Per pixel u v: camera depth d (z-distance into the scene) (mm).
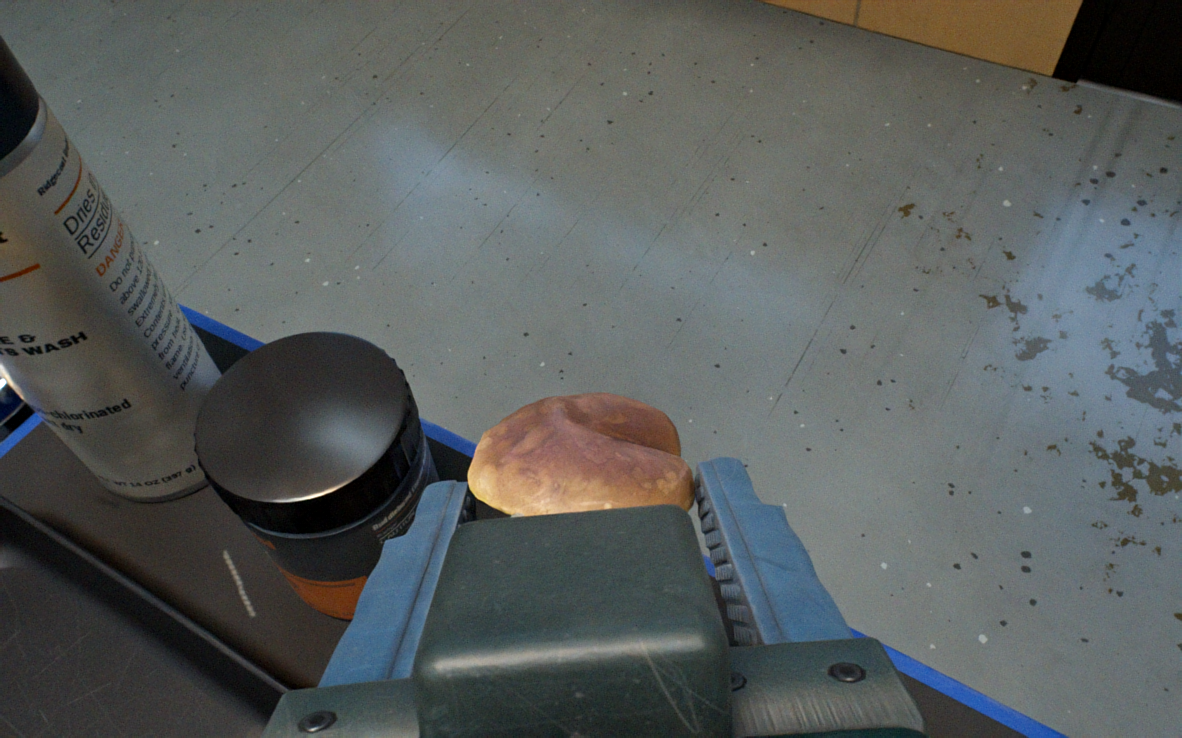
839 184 1794
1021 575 1350
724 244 1724
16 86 319
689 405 1532
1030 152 1813
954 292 1636
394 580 189
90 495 462
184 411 426
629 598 106
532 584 111
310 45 2097
